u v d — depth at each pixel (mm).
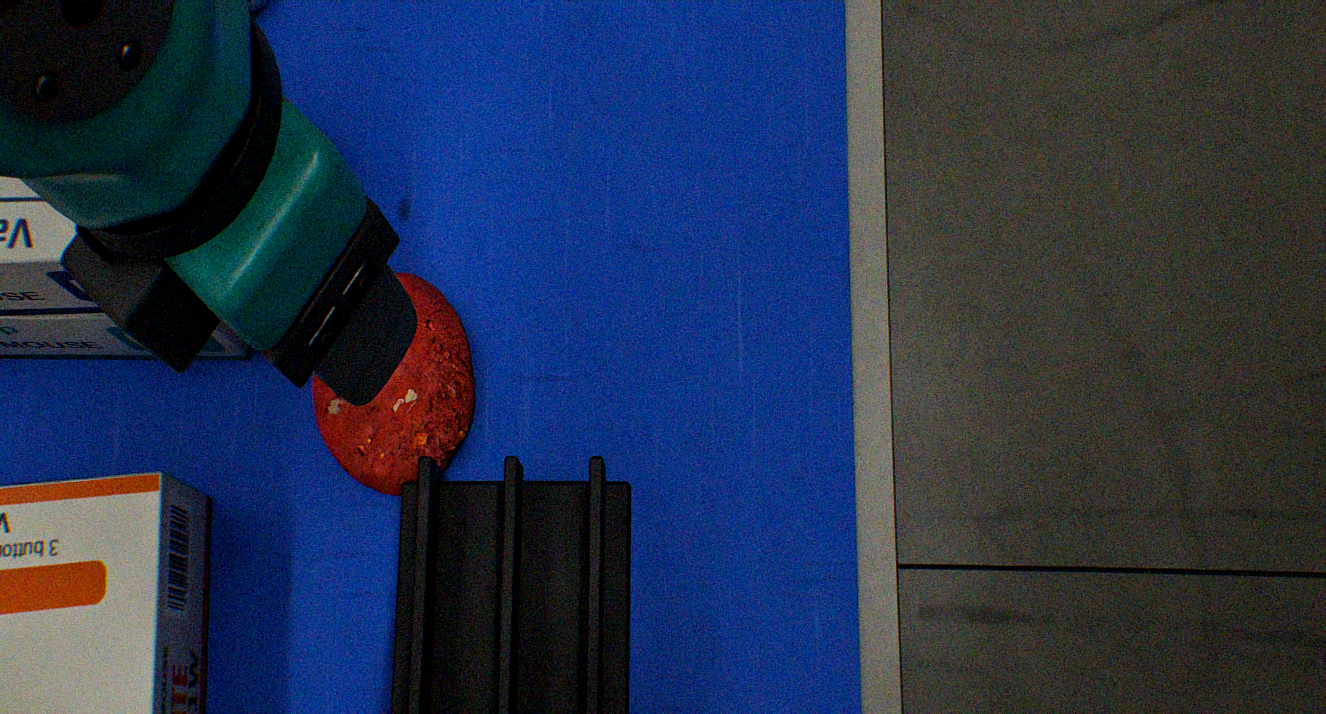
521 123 607
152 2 311
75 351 575
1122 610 1454
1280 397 1498
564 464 575
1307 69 1572
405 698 508
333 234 392
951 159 1557
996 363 1509
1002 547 1468
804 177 600
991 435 1493
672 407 580
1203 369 1505
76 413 582
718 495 572
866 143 605
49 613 511
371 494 574
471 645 511
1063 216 1542
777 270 592
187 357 413
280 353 398
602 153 604
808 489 572
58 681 506
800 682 556
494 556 518
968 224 1542
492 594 515
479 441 578
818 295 589
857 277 593
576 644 511
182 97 333
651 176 601
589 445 577
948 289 1527
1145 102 1567
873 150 604
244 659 561
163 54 322
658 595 564
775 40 613
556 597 514
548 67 612
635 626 561
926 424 1496
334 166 379
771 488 572
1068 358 1509
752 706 554
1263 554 1464
